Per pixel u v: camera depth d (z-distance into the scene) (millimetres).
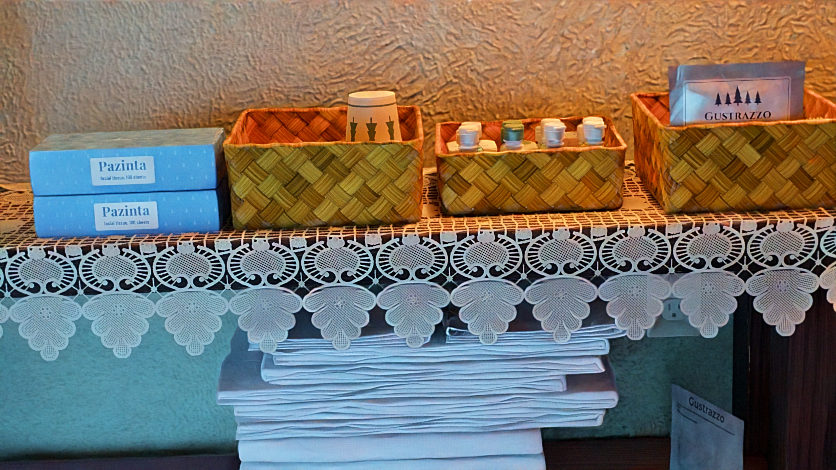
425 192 1859
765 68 1663
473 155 1698
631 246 1645
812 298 1674
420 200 1697
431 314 1667
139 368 2016
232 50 1918
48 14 1906
